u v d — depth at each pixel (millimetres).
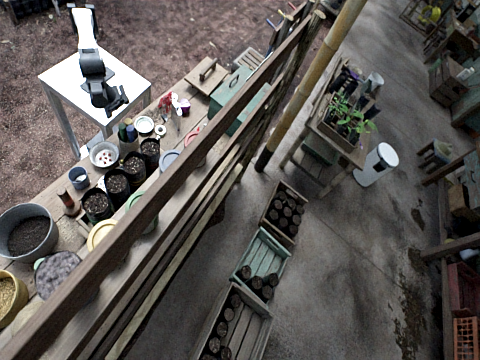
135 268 660
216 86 1443
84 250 640
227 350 1250
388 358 1837
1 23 2168
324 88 2107
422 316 2117
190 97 1417
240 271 1625
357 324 1891
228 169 1295
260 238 1969
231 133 1346
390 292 2133
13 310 687
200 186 877
